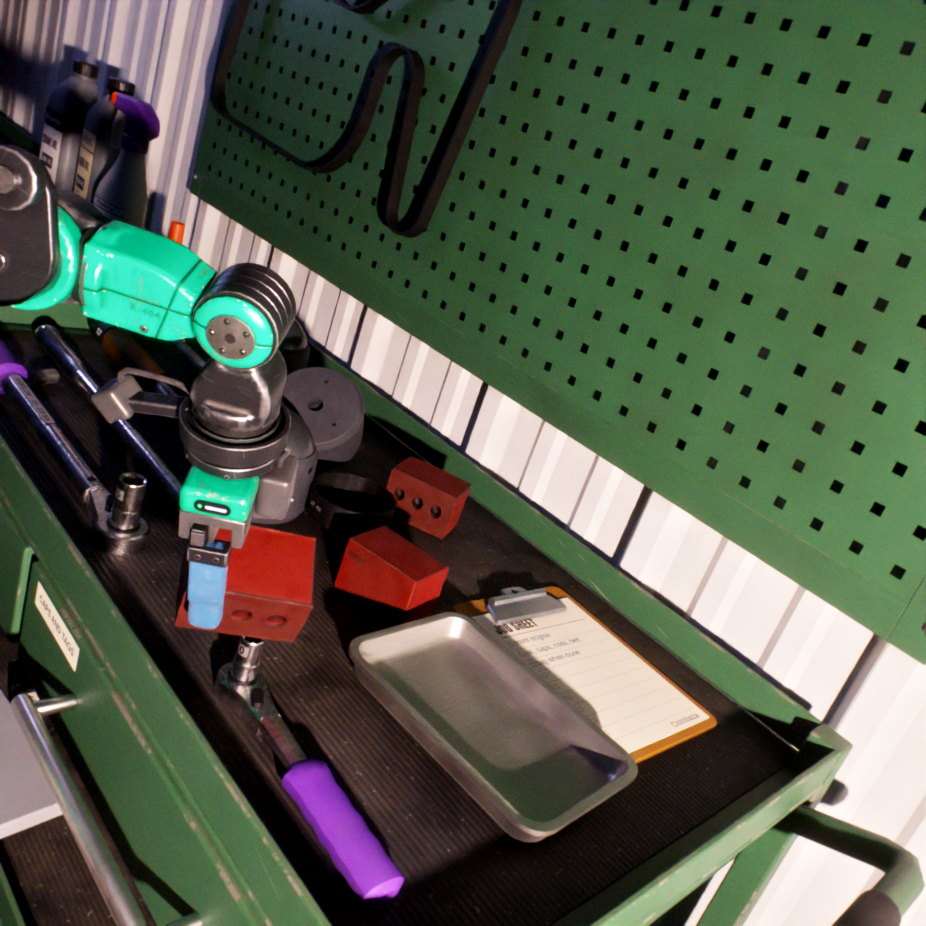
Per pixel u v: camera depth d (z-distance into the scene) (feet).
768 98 2.528
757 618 2.751
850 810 2.559
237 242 4.868
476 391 3.594
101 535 2.200
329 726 1.900
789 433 2.516
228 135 4.646
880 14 2.304
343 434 2.836
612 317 2.938
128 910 1.549
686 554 2.924
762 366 2.567
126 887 1.592
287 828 1.612
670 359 2.786
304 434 2.609
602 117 2.941
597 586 2.918
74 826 1.679
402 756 1.890
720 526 2.680
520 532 3.154
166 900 1.684
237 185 4.598
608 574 2.884
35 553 2.141
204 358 3.724
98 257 1.271
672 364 2.781
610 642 2.615
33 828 2.723
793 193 2.485
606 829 1.894
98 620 1.881
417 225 3.448
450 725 1.988
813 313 2.455
